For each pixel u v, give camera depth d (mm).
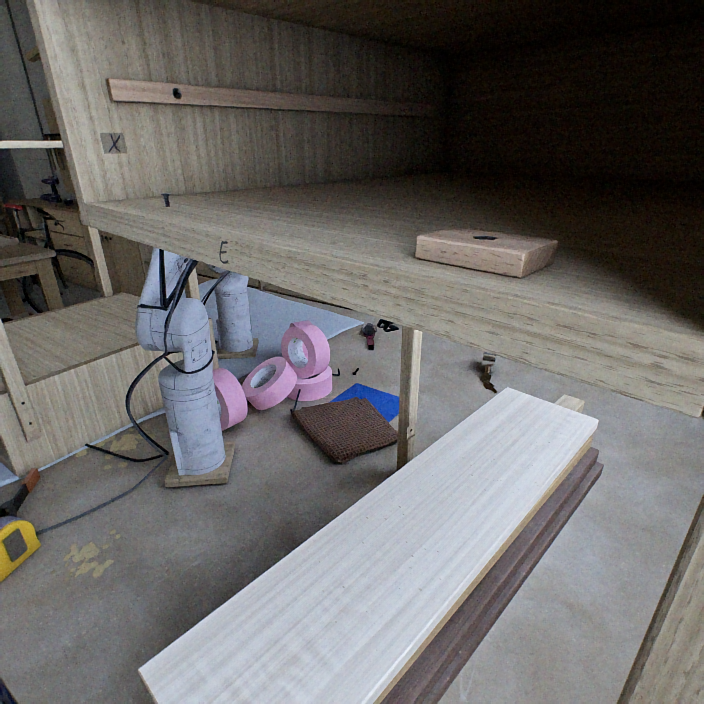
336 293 169
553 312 113
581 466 631
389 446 949
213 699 322
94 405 950
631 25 434
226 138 399
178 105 363
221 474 844
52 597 639
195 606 624
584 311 109
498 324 125
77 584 657
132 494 826
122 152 344
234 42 380
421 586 403
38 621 606
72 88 310
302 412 1027
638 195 341
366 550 439
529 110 541
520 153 564
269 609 384
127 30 323
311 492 826
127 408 816
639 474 862
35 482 852
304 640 360
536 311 116
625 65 464
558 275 139
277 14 384
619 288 126
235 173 415
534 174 560
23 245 2942
